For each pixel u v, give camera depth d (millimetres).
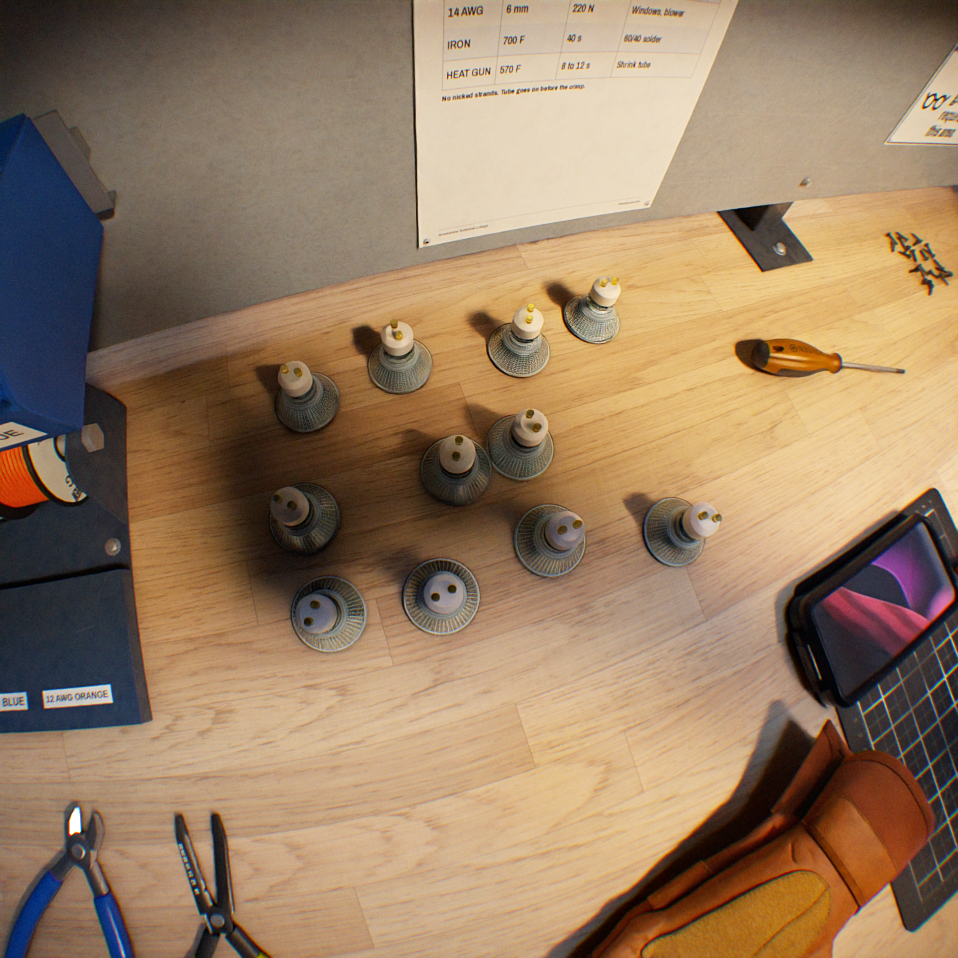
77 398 171
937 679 231
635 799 224
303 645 275
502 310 394
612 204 345
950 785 191
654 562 297
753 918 148
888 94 287
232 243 281
